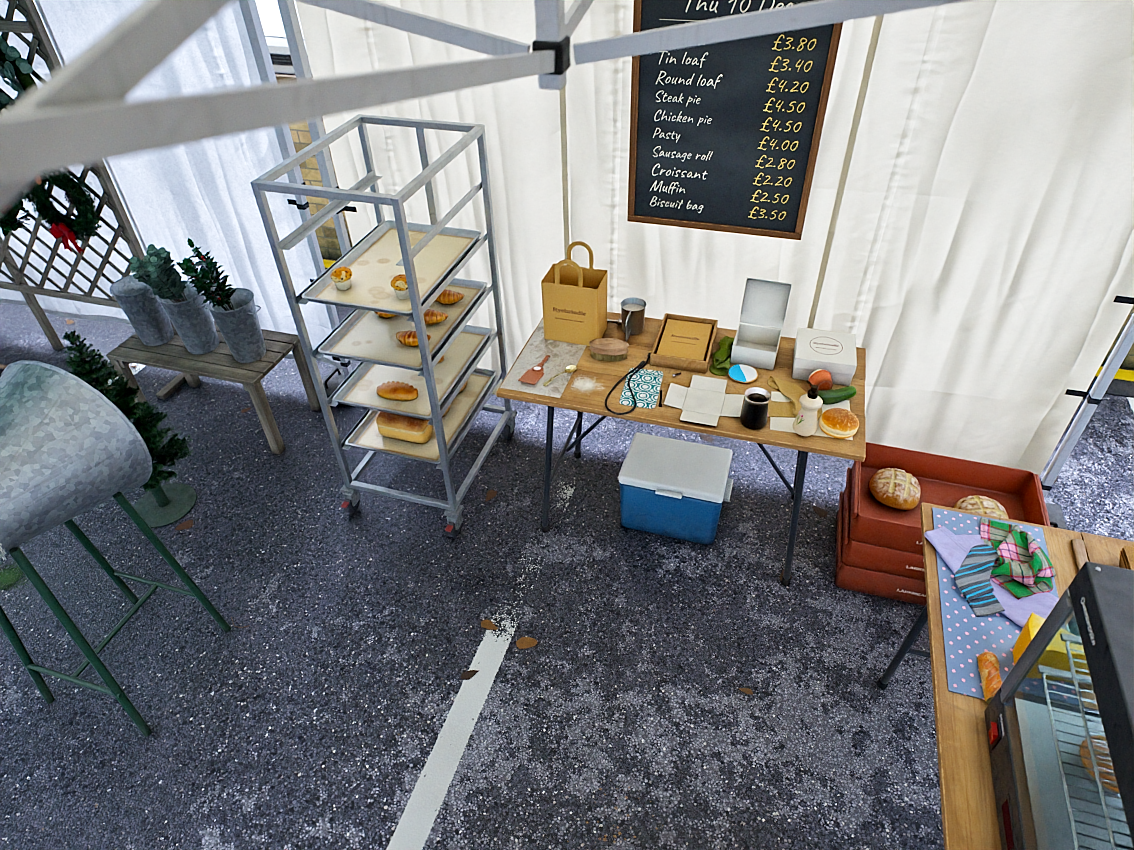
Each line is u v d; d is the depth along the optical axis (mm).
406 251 2178
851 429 2244
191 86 2894
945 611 1780
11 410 1909
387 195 2090
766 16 868
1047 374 2615
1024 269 2405
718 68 2241
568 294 2574
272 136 2933
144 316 3221
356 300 2459
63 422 1937
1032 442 2795
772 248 2621
